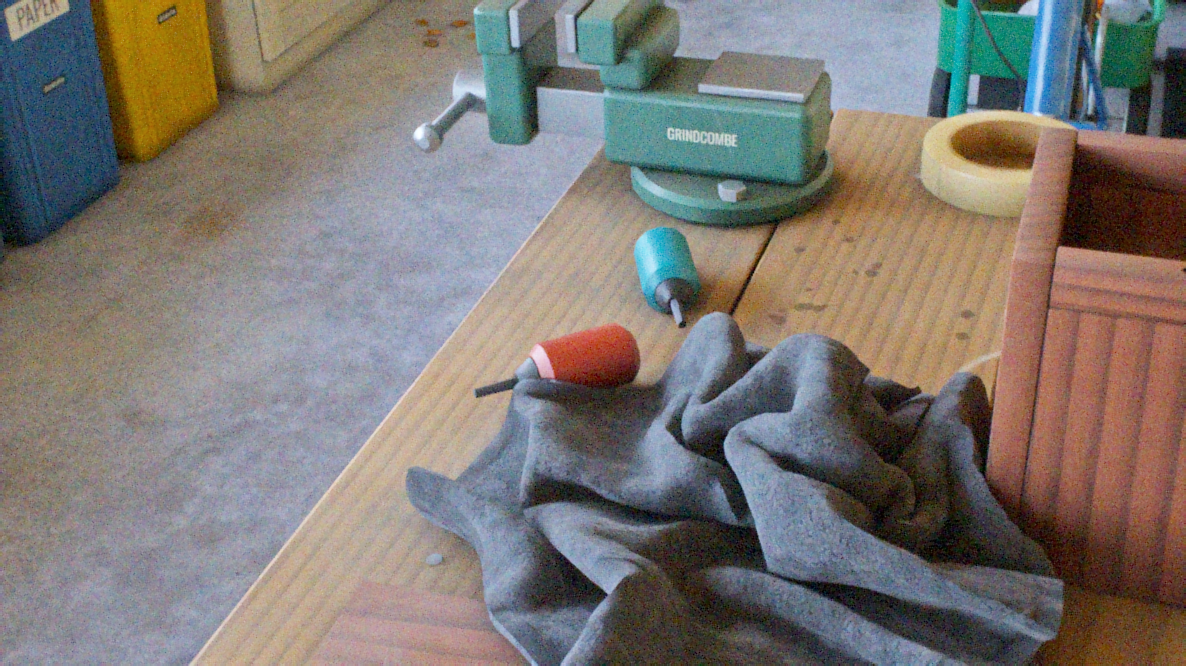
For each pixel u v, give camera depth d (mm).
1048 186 630
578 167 3075
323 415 2350
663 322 852
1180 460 601
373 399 2381
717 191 950
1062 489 627
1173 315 569
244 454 2271
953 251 907
